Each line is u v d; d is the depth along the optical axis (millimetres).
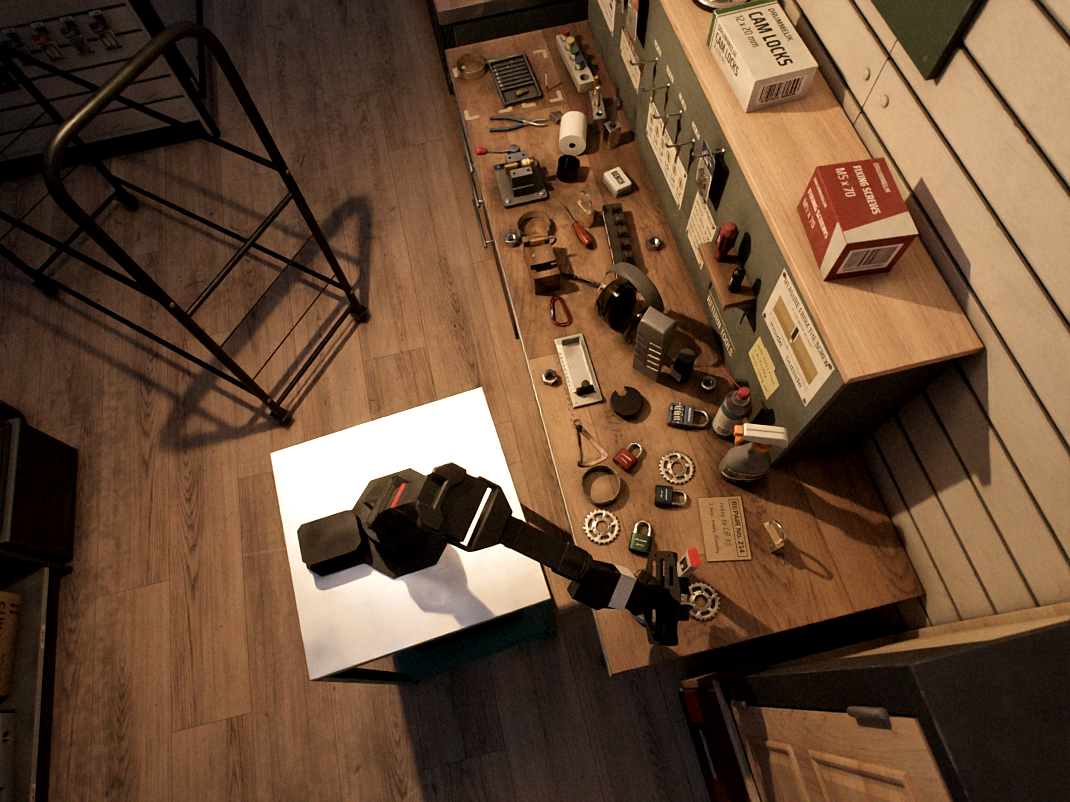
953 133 897
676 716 1923
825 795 859
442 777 1891
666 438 1359
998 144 829
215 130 2919
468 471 1335
